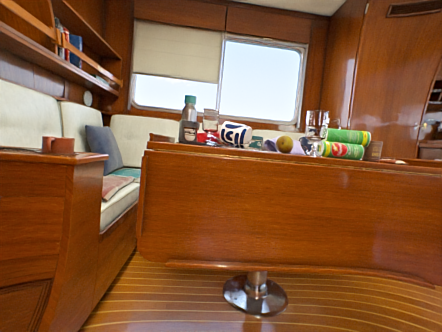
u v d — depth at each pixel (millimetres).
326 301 1164
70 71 1335
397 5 1730
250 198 716
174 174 689
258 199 719
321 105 2214
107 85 1783
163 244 699
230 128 869
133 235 1330
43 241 649
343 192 744
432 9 1760
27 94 1104
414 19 1754
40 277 657
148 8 1988
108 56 1956
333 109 1998
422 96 1801
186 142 812
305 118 2243
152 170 682
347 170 741
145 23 2030
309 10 2136
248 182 712
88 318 945
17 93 1059
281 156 745
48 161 626
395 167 785
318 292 1229
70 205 649
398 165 786
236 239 720
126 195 1165
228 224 714
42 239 648
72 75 1425
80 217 704
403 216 769
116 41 2036
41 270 654
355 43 1775
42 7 1174
